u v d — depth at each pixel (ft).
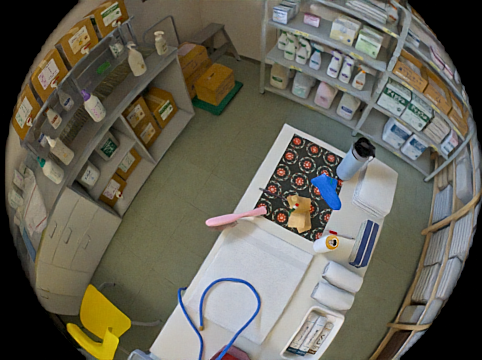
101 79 4.114
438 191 5.150
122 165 5.383
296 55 5.685
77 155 3.304
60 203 3.141
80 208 3.752
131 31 4.028
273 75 6.383
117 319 3.460
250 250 2.786
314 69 5.433
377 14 2.907
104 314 3.494
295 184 3.128
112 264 5.162
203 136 6.609
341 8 3.244
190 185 6.018
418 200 5.530
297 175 3.179
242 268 2.698
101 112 3.465
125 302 4.740
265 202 3.043
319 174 3.173
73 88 3.829
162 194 5.940
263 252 2.769
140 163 5.978
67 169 3.202
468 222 2.587
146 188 6.024
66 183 3.165
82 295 4.356
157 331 4.449
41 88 2.362
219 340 2.322
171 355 2.193
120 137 4.946
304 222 2.778
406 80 3.765
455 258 2.690
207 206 5.777
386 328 4.060
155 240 5.447
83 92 2.890
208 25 6.682
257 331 2.344
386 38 4.097
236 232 2.879
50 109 3.252
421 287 3.733
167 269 5.149
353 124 6.184
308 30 4.424
